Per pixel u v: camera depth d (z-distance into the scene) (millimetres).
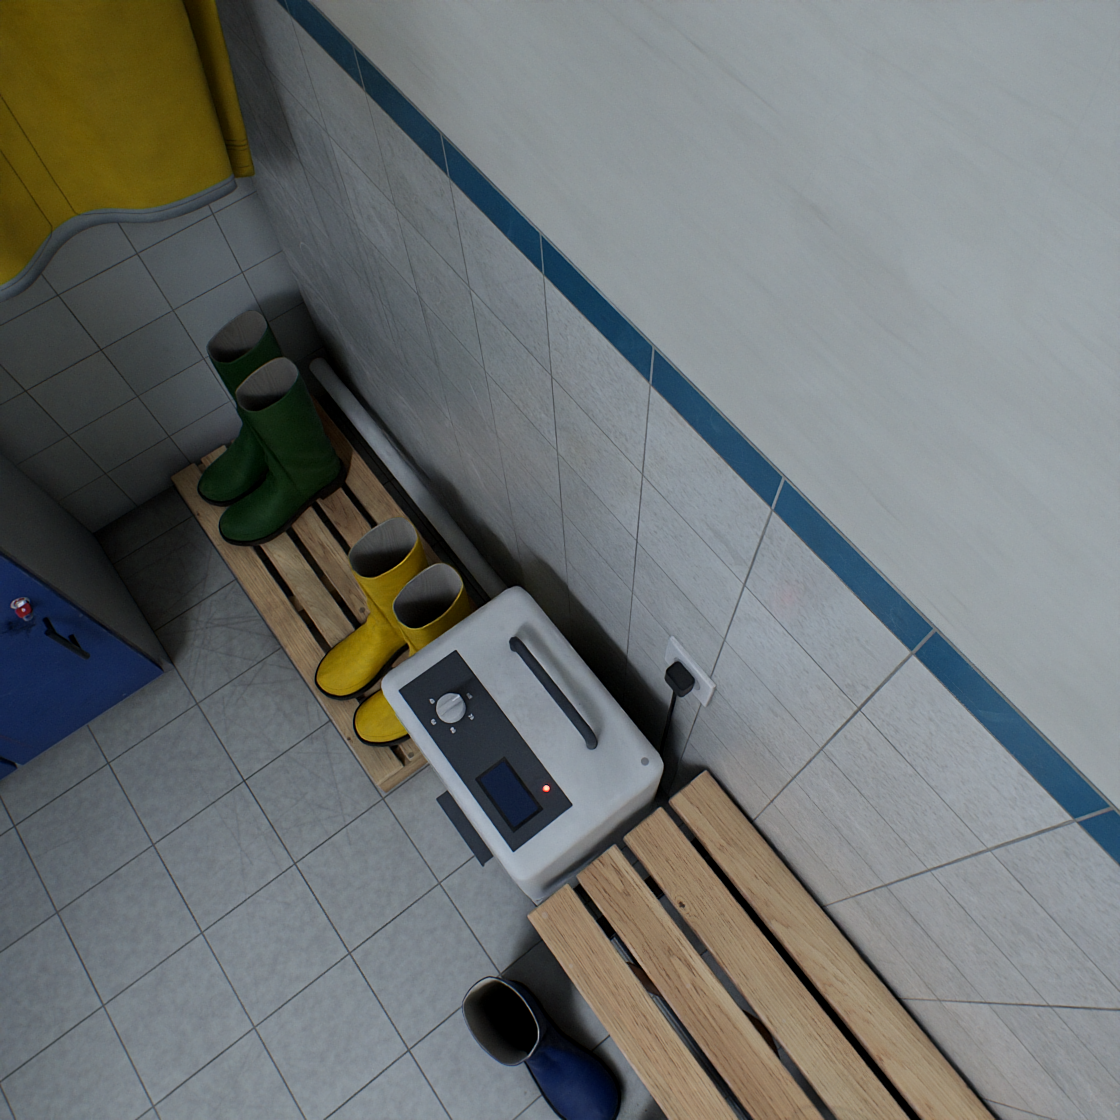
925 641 642
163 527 2068
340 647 1798
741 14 443
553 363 928
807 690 878
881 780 856
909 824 863
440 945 1699
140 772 1839
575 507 1165
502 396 1144
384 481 2111
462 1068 1615
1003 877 761
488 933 1707
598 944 1281
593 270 736
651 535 988
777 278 542
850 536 647
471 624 1344
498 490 1470
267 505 1911
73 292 1597
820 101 434
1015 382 436
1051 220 370
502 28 634
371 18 806
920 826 844
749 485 727
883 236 452
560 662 1317
